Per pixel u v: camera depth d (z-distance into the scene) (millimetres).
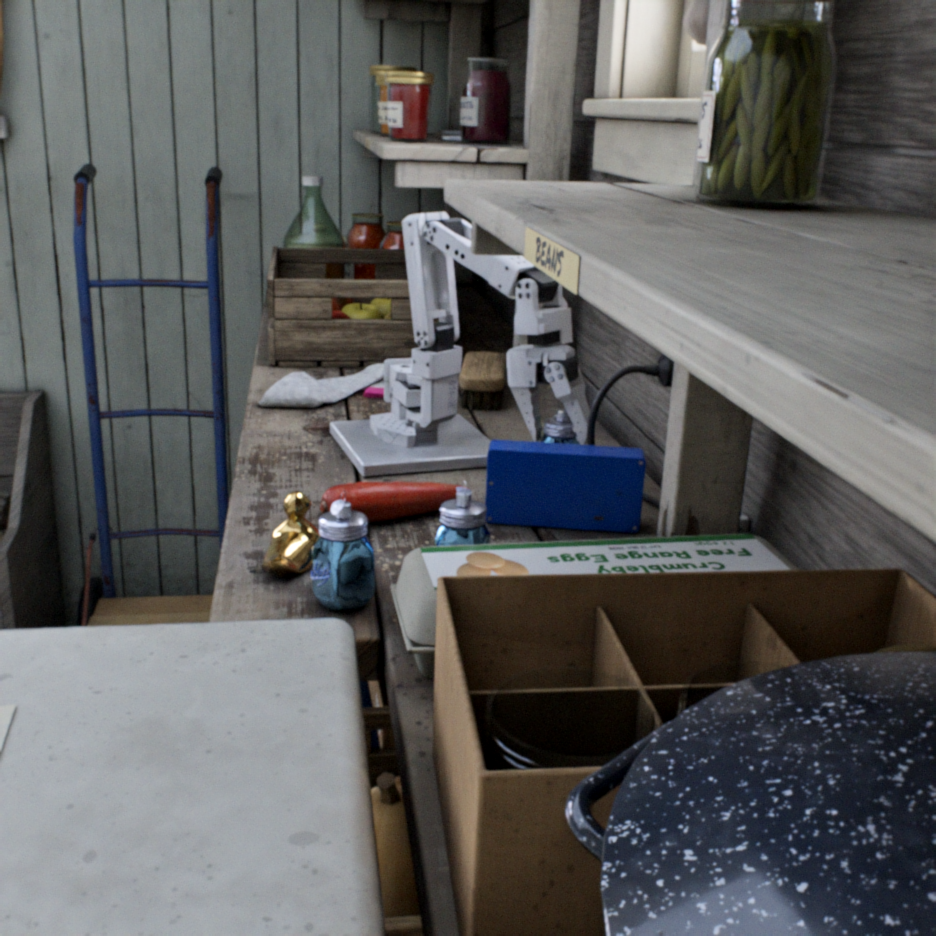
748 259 429
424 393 1184
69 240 2316
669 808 300
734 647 660
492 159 1497
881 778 294
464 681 510
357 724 591
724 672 665
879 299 344
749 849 275
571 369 1079
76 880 460
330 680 627
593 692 546
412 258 1146
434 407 1185
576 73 1594
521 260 1078
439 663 611
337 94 2301
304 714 591
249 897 454
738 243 482
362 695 1815
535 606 635
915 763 301
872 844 267
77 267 2132
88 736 564
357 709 607
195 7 2205
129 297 2374
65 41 2190
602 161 1409
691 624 651
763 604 652
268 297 1570
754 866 269
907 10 727
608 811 452
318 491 1102
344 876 468
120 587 2594
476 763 448
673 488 927
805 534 886
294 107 2296
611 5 1348
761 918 252
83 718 580
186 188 2317
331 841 490
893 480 206
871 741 313
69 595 2582
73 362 2403
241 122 2290
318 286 1575
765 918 252
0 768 535
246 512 1039
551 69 1468
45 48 2188
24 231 2298
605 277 399
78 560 2556
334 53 2273
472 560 774
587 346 1558
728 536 835
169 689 611
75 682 615
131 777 531
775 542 942
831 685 362
